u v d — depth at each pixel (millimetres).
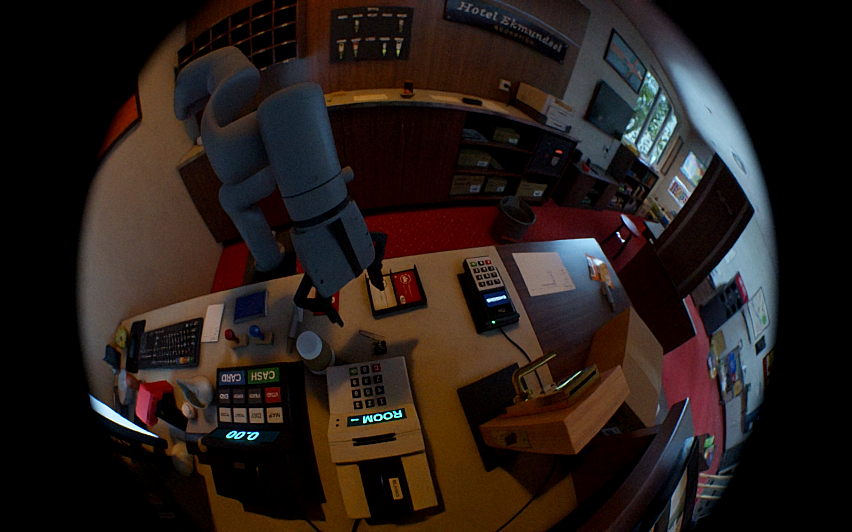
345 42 821
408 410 329
